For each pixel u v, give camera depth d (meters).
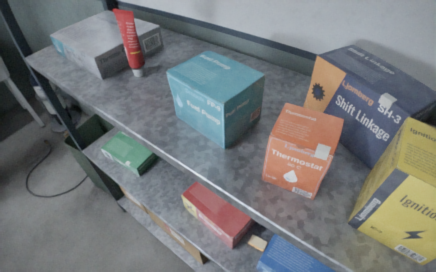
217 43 0.677
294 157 0.296
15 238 1.297
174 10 0.698
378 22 0.407
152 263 1.222
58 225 1.363
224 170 0.377
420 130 0.248
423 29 0.366
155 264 1.219
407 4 0.360
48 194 1.508
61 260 1.223
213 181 0.364
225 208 0.709
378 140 0.336
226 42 0.655
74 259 1.230
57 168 1.653
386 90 0.313
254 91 0.379
